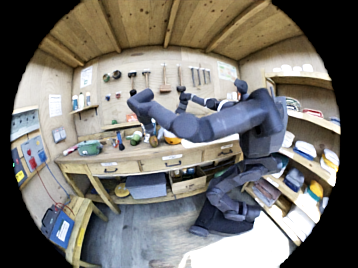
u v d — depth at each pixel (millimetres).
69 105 681
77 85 687
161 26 496
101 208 803
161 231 666
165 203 1060
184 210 941
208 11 264
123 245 410
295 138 471
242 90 351
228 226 524
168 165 668
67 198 411
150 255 366
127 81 886
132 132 1075
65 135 611
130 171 654
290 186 349
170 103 1082
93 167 570
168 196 965
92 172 579
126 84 894
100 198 792
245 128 228
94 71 717
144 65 868
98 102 873
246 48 669
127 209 906
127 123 950
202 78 1061
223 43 721
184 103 850
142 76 909
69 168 499
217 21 372
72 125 779
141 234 600
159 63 898
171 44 832
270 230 289
